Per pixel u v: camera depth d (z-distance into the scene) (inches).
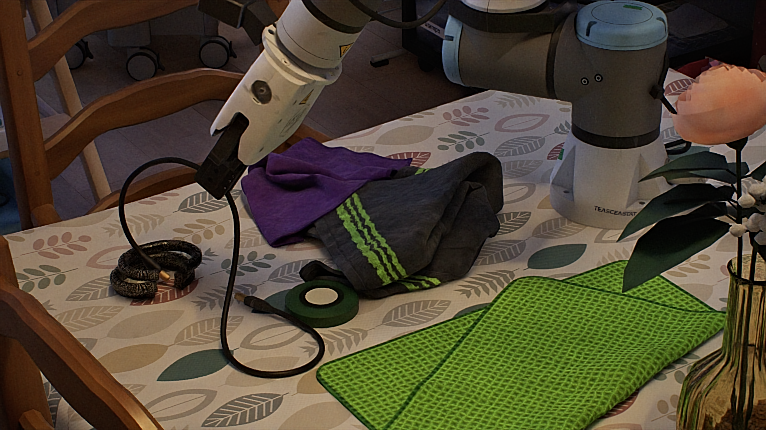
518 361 58.04
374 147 73.36
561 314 60.71
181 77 82.80
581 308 61.06
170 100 82.72
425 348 59.05
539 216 67.78
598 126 65.68
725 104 45.55
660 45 64.54
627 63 64.17
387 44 163.61
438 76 156.63
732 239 65.91
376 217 64.23
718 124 45.53
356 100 152.11
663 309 60.92
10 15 75.20
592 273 63.48
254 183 68.53
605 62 64.33
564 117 76.00
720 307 61.45
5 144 114.88
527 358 58.19
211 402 56.47
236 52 162.32
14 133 77.23
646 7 65.62
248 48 163.16
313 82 55.66
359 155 72.50
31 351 44.95
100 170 122.12
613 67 64.31
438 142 73.82
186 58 161.17
